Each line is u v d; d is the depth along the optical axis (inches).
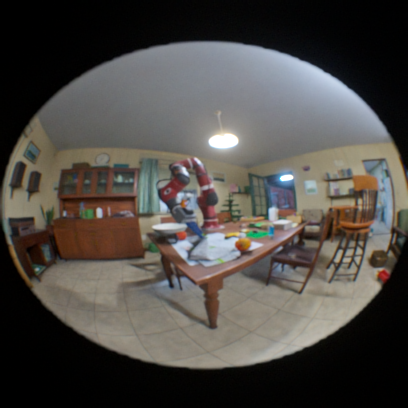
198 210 115.81
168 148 92.62
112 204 73.65
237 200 144.31
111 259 59.57
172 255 19.37
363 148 31.96
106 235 56.41
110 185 65.37
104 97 18.76
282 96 26.68
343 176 59.47
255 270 50.45
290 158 108.07
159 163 93.13
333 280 21.17
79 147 52.79
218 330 14.06
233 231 38.69
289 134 63.61
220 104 41.39
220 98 36.33
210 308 14.64
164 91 28.10
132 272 48.00
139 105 34.69
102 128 43.80
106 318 10.43
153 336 9.07
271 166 130.09
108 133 51.57
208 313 14.94
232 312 22.37
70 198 51.21
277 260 34.07
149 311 21.19
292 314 14.07
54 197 44.82
